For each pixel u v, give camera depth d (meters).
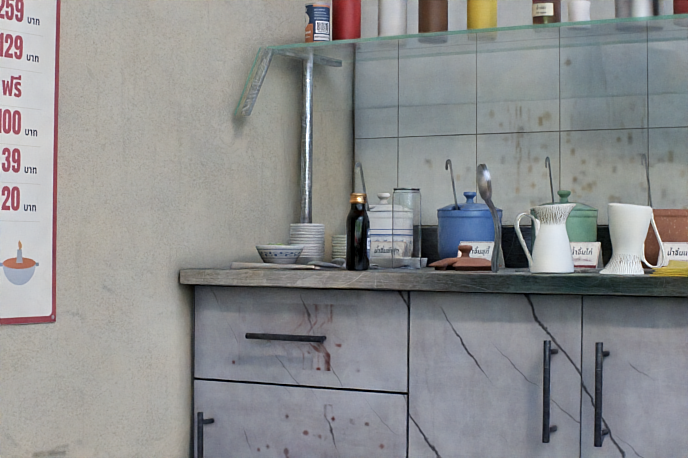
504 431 2.365
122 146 2.560
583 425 2.288
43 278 2.377
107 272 2.524
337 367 2.546
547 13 2.697
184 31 2.716
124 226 2.564
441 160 3.123
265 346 2.632
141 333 2.605
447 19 2.841
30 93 2.349
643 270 2.300
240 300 2.664
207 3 2.779
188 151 2.728
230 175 2.846
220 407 2.686
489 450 2.379
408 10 3.174
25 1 2.337
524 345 2.348
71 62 2.441
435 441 2.435
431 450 2.439
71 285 2.442
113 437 2.535
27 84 2.343
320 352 2.566
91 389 2.485
